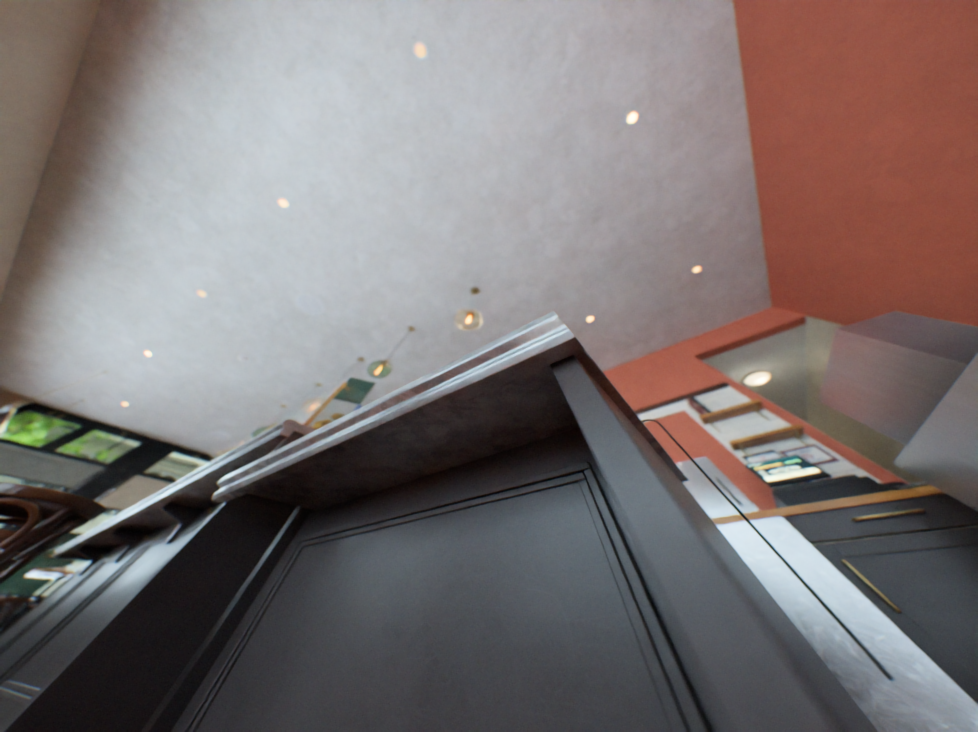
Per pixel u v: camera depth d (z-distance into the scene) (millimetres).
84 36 1570
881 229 1654
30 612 1962
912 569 970
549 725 262
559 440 546
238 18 1540
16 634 1651
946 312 1664
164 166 2014
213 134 1890
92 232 2332
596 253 2499
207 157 1979
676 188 2143
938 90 1160
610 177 2088
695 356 2973
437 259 2525
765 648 111
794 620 1002
